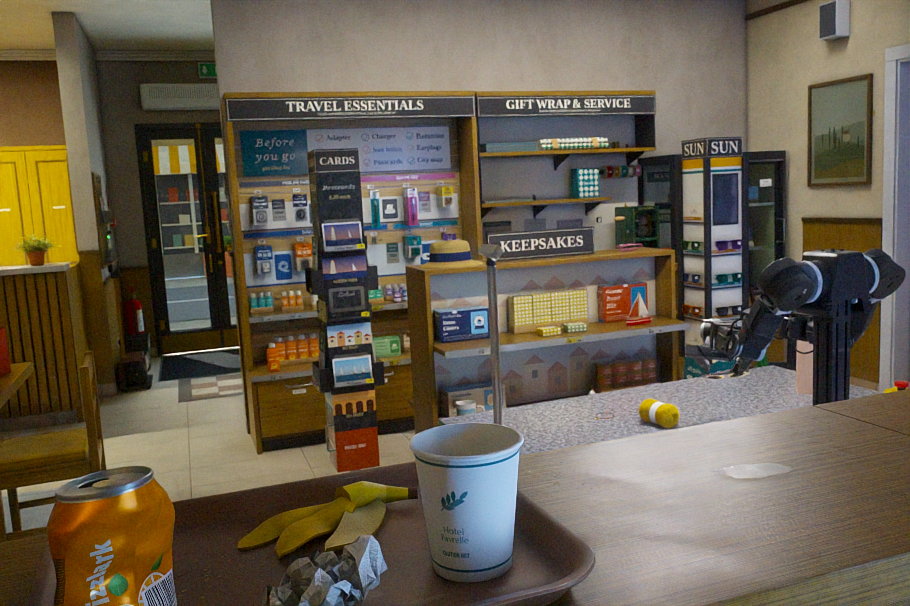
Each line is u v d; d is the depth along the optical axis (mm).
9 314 5210
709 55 5797
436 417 3155
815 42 5271
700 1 5724
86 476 483
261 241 4845
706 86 5817
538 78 5370
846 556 552
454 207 5234
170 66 7535
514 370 3388
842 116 5101
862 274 1922
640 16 5576
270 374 4516
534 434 2373
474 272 3279
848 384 1977
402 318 5198
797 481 694
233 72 4718
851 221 5098
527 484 721
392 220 5104
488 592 522
